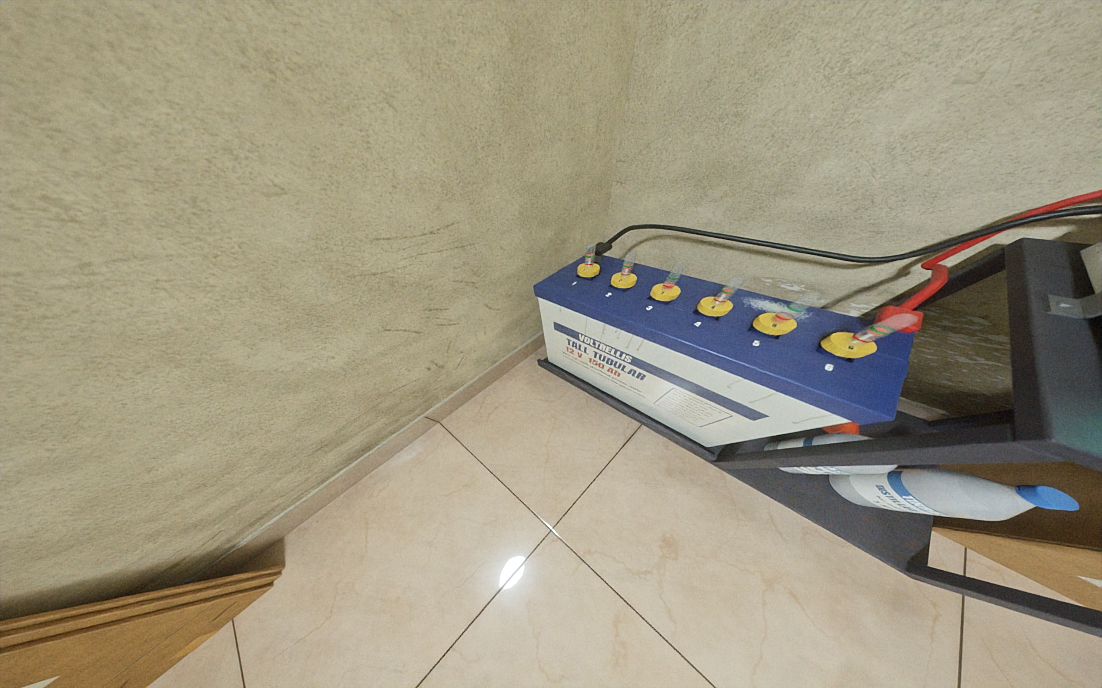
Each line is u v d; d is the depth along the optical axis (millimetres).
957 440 210
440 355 587
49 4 145
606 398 661
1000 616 418
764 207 478
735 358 316
